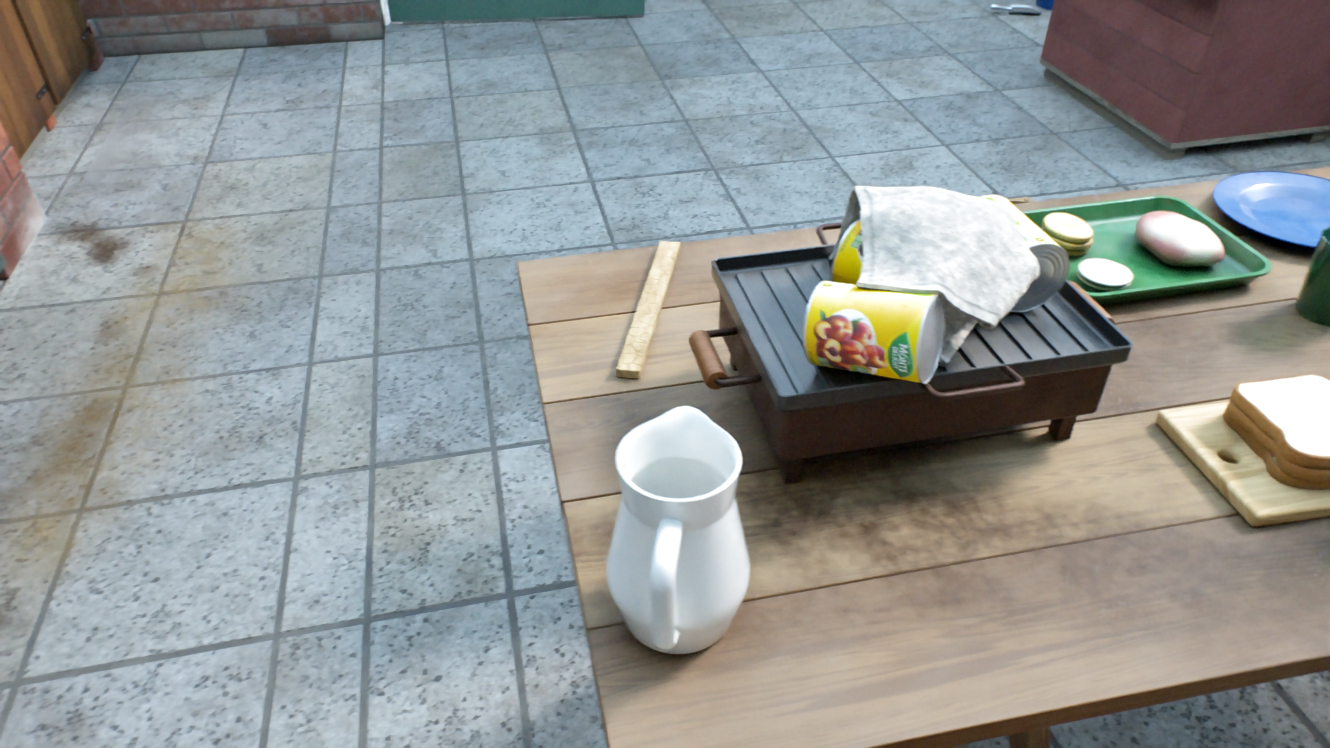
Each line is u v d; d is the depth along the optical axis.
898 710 0.726
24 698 1.590
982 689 0.740
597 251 2.720
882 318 0.807
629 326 1.128
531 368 2.286
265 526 1.885
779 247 1.271
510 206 2.931
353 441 2.081
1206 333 1.113
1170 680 0.747
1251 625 0.789
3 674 1.626
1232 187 1.361
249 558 1.821
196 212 2.901
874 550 0.851
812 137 3.323
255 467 2.018
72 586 1.771
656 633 0.676
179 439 2.089
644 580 0.711
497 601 1.737
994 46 4.029
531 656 1.644
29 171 3.116
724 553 0.710
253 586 1.768
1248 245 1.269
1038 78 3.741
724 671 0.753
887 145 3.270
